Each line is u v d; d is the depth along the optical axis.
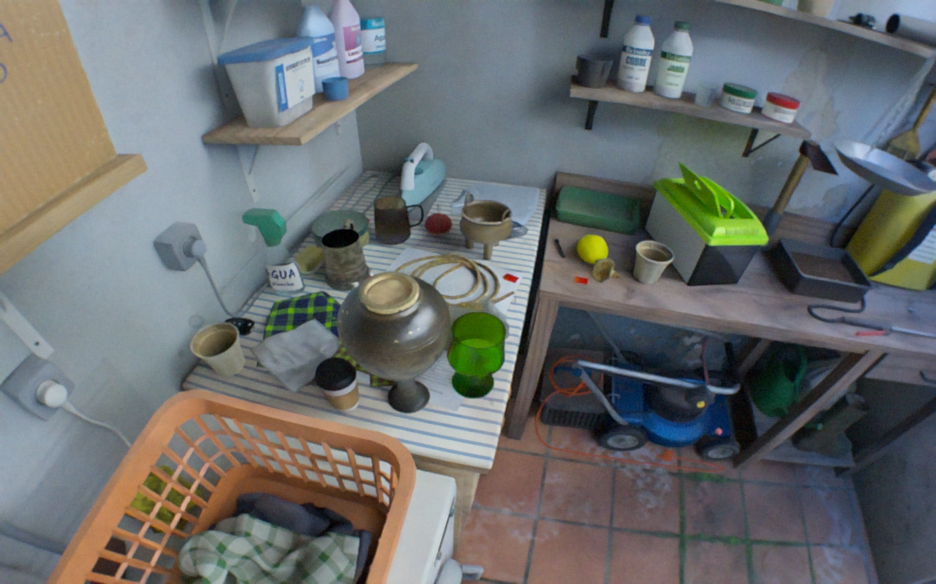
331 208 1.239
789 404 1.402
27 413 0.458
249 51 0.638
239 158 0.835
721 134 1.070
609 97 0.933
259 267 0.997
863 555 1.104
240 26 0.717
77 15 0.409
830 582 1.056
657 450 1.535
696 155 1.138
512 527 1.332
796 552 1.161
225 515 0.590
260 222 0.808
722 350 1.668
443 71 1.150
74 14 0.404
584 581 1.178
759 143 1.052
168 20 0.555
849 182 1.034
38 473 0.473
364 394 0.751
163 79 0.590
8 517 0.418
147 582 0.495
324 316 0.880
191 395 0.523
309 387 0.760
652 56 0.978
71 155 0.261
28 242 0.225
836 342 0.872
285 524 0.538
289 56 0.654
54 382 0.461
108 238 0.569
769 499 1.331
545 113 1.175
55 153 0.247
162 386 0.733
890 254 0.941
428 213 1.210
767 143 1.044
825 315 0.920
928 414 0.990
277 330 0.856
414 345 0.526
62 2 0.381
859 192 1.042
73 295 0.522
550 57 1.052
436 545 0.583
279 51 0.610
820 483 1.351
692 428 1.469
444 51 1.105
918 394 1.119
